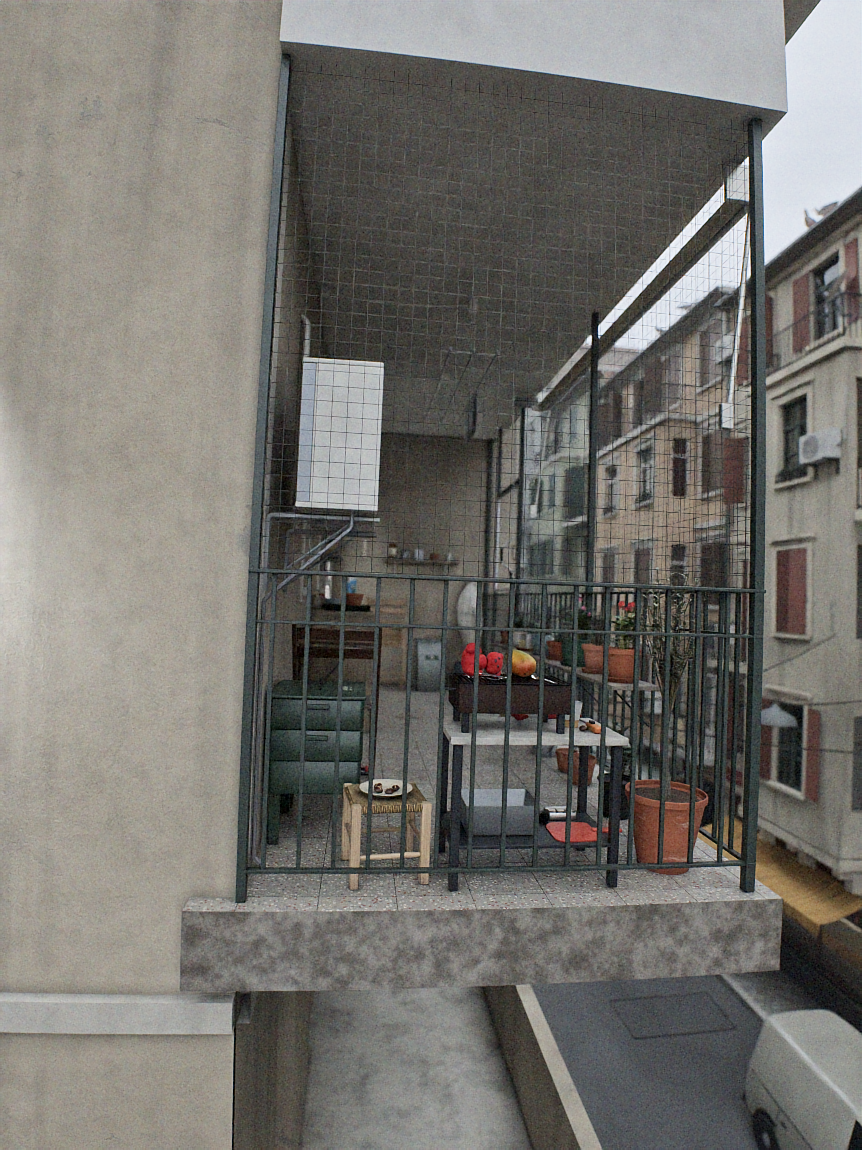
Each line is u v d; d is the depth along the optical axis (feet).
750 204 7.294
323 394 7.245
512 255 10.658
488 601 22.468
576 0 6.871
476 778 11.168
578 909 6.495
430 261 10.963
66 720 6.295
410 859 7.567
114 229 6.518
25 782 6.227
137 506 6.449
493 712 7.016
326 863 7.349
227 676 6.489
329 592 21.751
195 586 6.486
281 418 8.288
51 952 6.191
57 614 6.323
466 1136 16.268
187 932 6.057
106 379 6.458
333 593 22.387
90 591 6.367
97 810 6.296
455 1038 20.218
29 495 6.332
